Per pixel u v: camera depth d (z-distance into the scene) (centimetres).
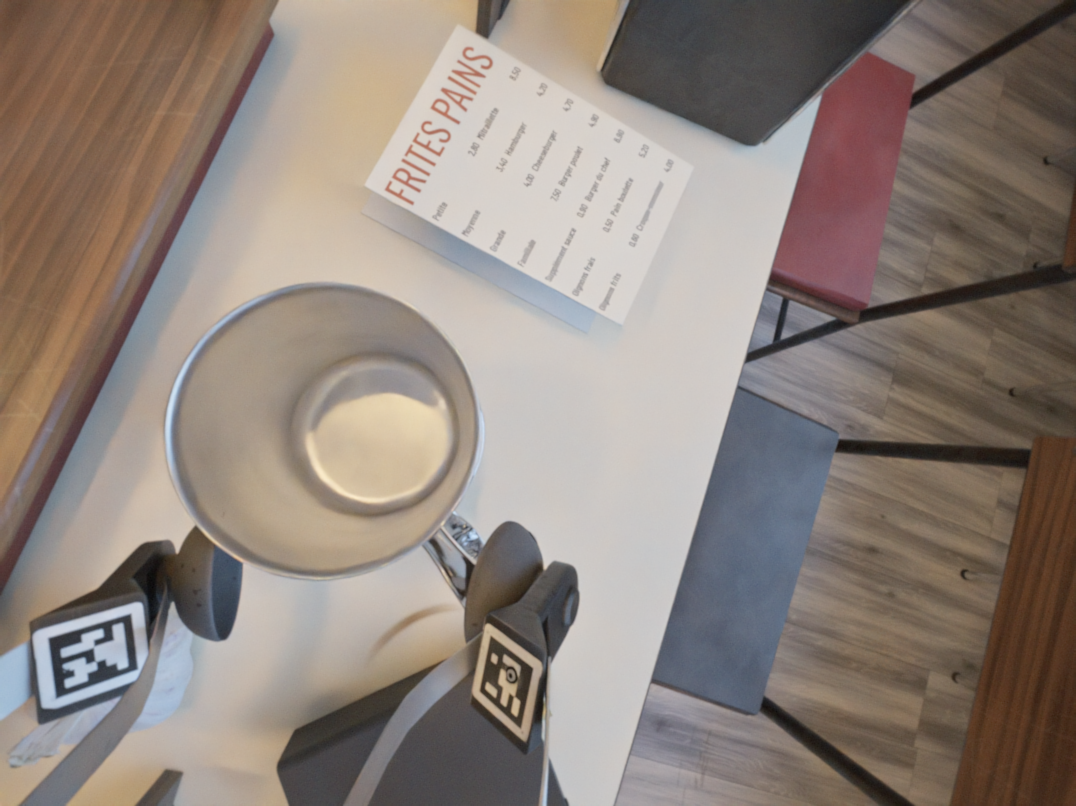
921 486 119.7
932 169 128.3
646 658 27.1
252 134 25.5
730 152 30.8
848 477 116.0
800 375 115.9
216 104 21.9
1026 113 136.1
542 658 9.7
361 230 26.1
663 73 27.2
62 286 19.8
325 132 26.2
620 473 27.7
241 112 25.5
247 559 12.8
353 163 26.3
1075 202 47.0
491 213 23.7
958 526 120.7
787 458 60.4
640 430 28.2
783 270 62.5
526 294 27.4
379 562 13.4
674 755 102.7
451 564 14.4
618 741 26.5
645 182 25.4
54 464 21.6
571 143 24.8
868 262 65.1
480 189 23.7
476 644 11.1
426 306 26.5
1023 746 37.0
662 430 28.4
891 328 121.8
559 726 26.0
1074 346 132.5
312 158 26.0
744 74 25.8
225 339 13.6
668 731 102.9
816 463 61.1
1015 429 126.5
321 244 25.7
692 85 27.4
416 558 25.3
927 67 130.8
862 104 67.0
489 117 24.1
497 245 23.6
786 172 31.5
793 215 63.5
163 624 11.7
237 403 16.0
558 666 26.2
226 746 23.0
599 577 27.0
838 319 72.3
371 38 27.1
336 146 26.2
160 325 24.0
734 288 30.1
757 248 30.6
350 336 19.1
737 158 30.9
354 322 17.0
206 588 12.3
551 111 24.7
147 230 20.7
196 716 22.9
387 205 26.4
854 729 111.0
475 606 12.2
